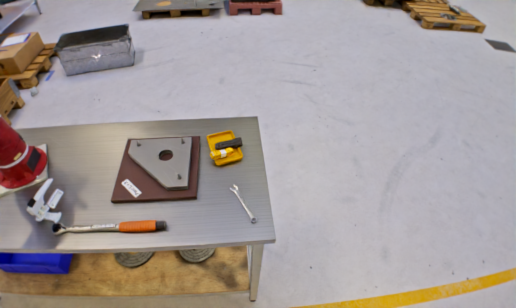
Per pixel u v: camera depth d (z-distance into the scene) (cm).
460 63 345.6
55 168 106.9
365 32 391.7
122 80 302.0
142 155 107.0
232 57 336.3
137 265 147.3
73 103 275.2
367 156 233.5
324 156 232.8
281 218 194.0
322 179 216.9
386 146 241.6
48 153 112.1
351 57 342.1
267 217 94.8
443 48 371.3
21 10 399.8
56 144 115.6
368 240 183.6
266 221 93.8
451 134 253.7
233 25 395.8
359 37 380.0
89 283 140.1
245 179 105.2
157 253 152.9
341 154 234.6
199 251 152.3
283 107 274.7
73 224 91.1
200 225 92.4
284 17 417.8
